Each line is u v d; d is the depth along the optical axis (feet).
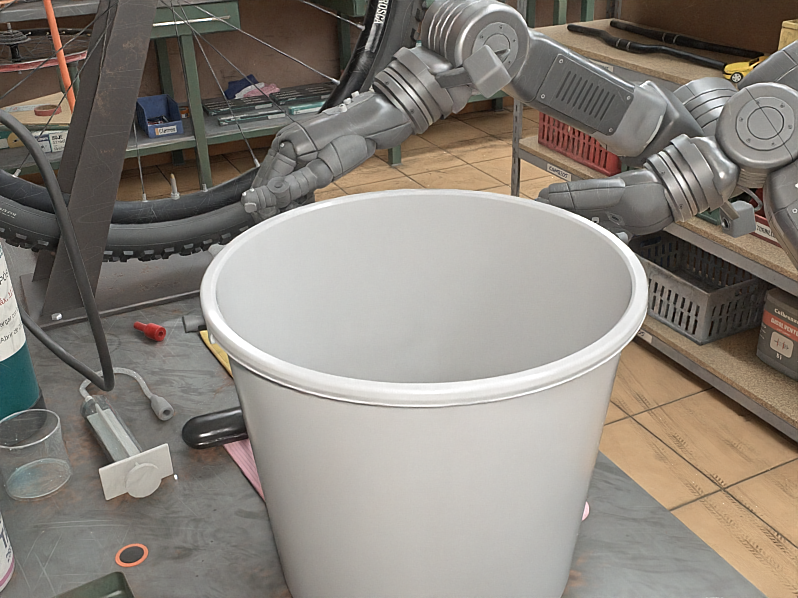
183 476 2.498
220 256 1.873
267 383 1.569
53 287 3.317
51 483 2.488
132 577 2.155
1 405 2.576
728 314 8.089
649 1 9.245
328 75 15.021
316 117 2.258
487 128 15.603
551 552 1.809
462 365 2.353
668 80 7.440
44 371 3.032
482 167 13.730
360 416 1.486
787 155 2.119
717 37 8.516
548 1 16.353
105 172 3.226
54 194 2.313
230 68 14.221
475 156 14.223
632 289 1.708
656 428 7.527
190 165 14.241
